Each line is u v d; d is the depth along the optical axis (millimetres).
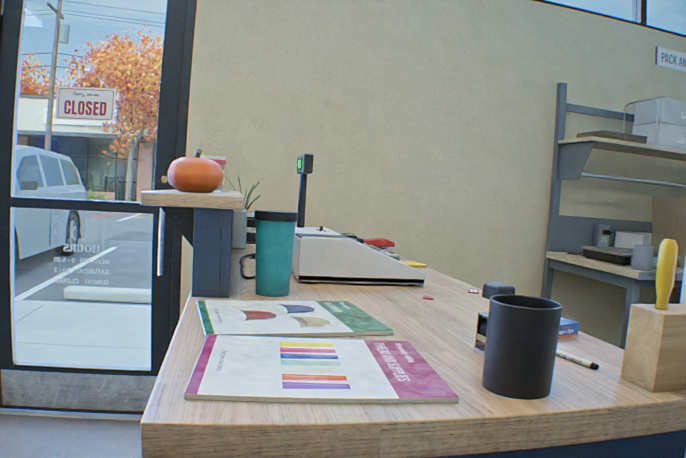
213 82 2363
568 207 2773
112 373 2425
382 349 703
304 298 1037
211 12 2329
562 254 2568
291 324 801
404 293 1158
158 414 464
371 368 622
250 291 1070
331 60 2457
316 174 2495
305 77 2441
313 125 2470
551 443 527
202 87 2356
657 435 575
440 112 2583
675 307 619
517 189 2703
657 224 2414
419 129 2571
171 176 992
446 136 2601
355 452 484
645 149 2488
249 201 2447
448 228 2648
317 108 2466
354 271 1218
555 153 2656
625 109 2680
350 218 2547
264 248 1023
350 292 1131
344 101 2487
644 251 2036
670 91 2846
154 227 2403
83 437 2193
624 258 2190
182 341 695
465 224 2664
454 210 2645
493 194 2679
